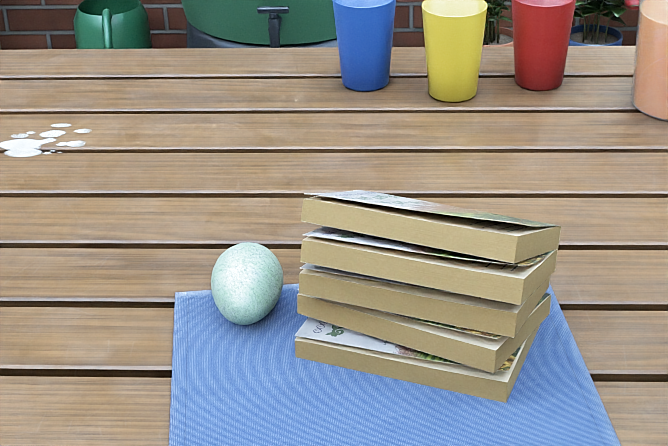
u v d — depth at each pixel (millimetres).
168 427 901
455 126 1322
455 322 900
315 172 1239
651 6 1317
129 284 1069
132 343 993
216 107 1380
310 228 1144
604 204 1168
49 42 3434
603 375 946
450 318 900
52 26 3409
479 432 885
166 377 968
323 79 1440
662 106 1313
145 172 1249
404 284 908
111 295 1055
